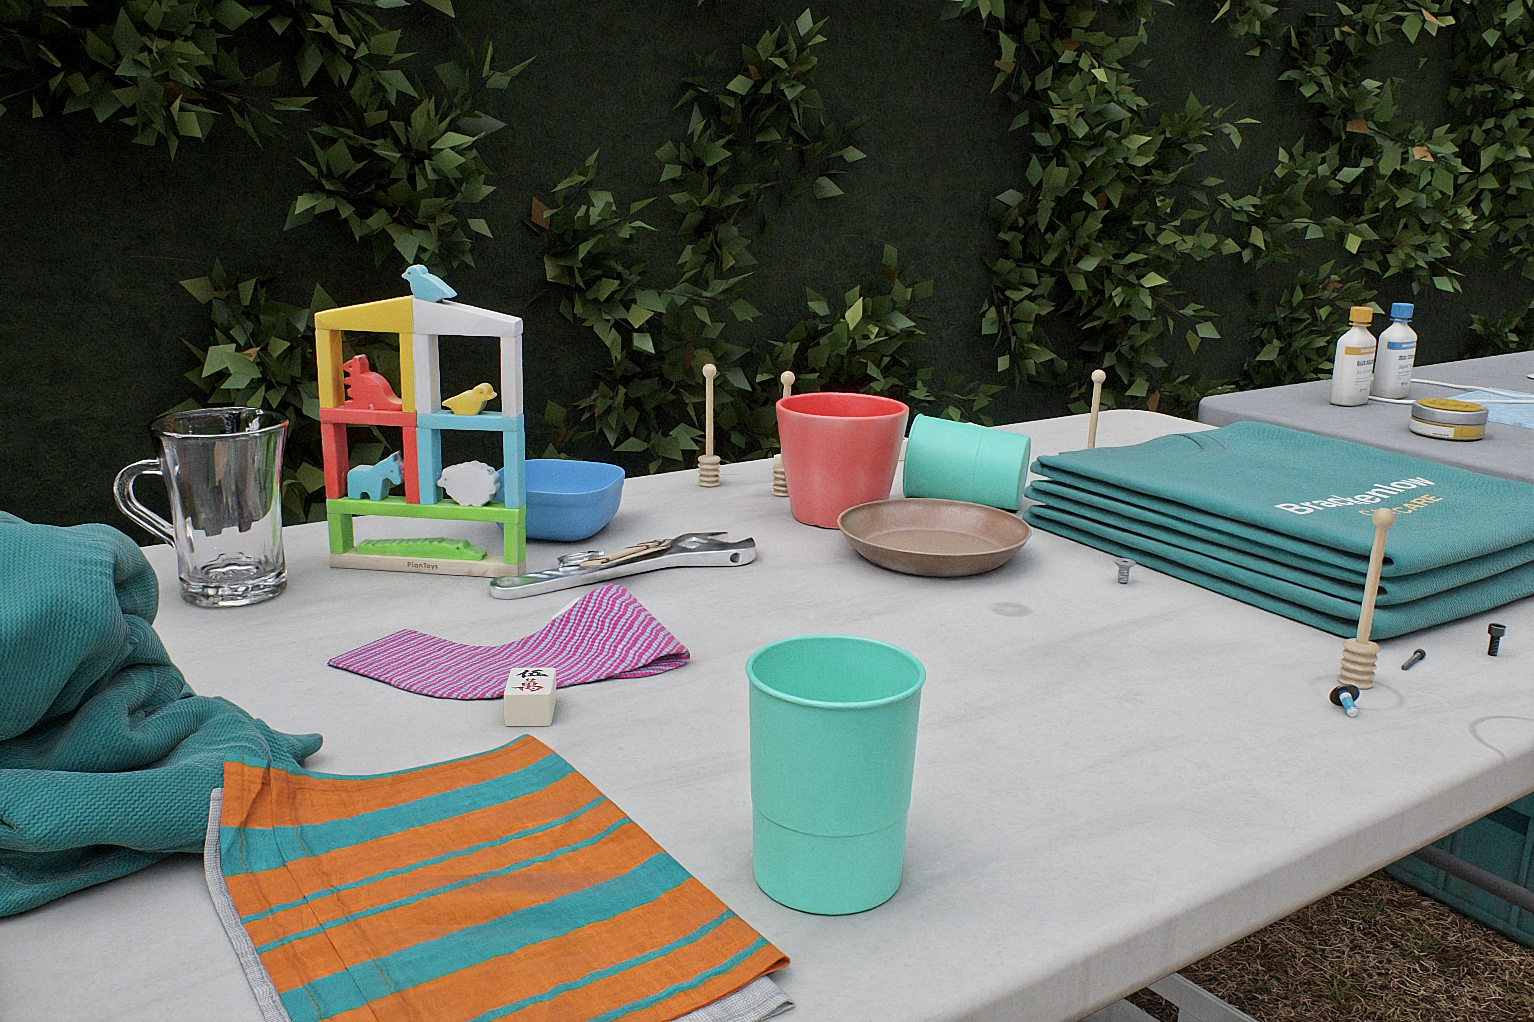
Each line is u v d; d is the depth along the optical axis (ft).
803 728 1.737
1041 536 3.547
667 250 4.965
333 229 4.255
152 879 1.861
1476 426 4.791
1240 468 3.535
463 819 2.013
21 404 3.869
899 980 1.686
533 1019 1.572
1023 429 4.810
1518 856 5.928
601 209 4.353
